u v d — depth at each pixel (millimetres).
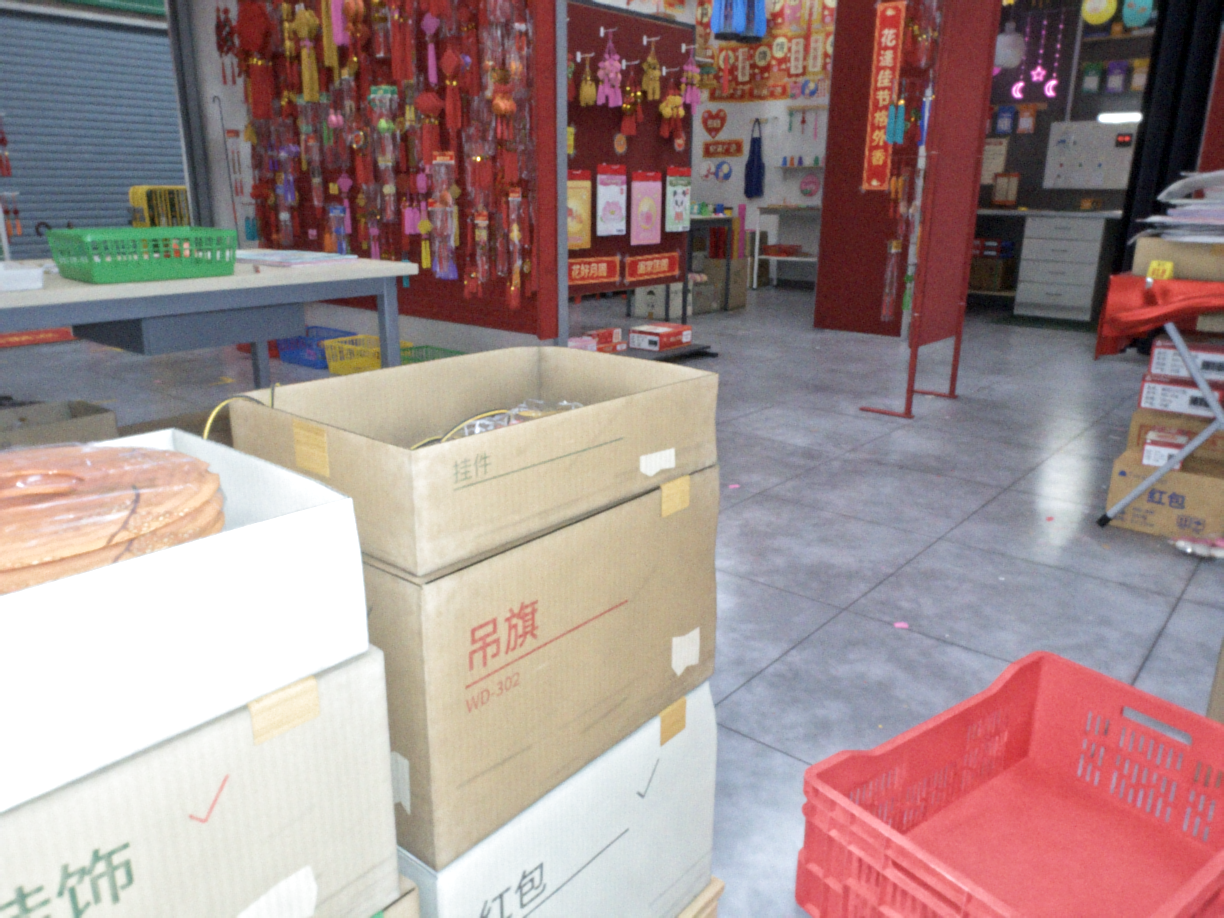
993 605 2197
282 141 5173
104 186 9177
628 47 4600
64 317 1815
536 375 1119
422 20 4241
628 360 1025
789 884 1313
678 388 896
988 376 4872
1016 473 3217
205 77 5559
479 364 1047
